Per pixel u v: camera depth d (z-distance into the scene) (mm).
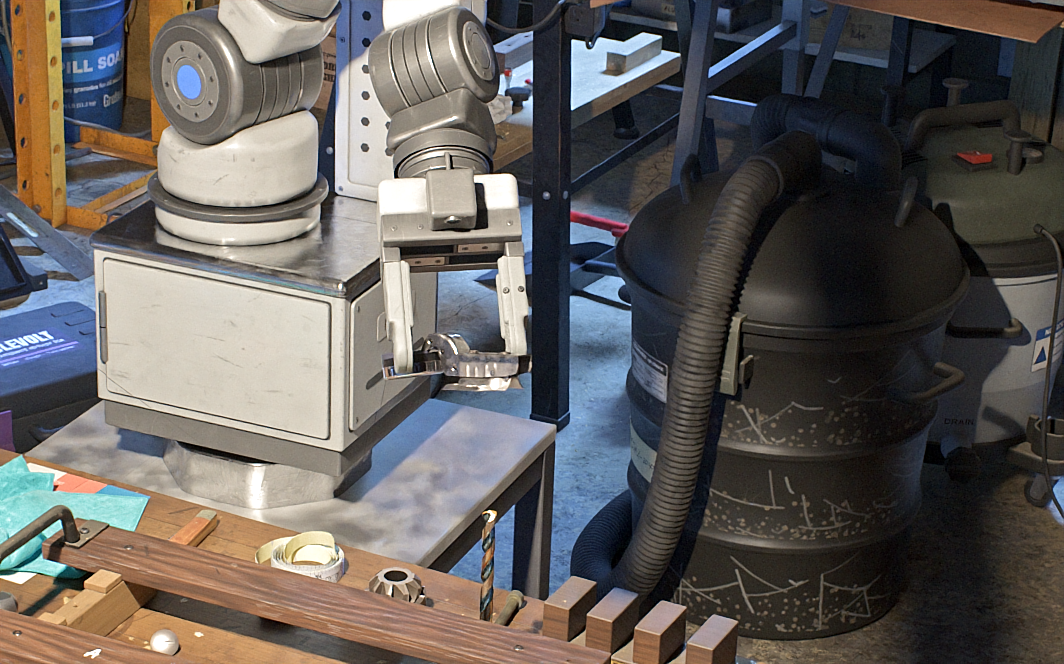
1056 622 3884
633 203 5492
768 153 3591
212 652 1964
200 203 2300
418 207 1763
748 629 3788
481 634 1901
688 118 4576
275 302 2269
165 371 2342
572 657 1875
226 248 2300
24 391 4242
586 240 5280
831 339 3569
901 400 3624
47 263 5057
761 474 3673
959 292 3685
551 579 3950
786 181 3582
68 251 5026
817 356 3588
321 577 2059
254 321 2285
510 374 1715
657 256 3658
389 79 1819
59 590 2043
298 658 1961
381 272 1768
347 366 2279
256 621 2010
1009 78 6010
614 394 4586
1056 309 4057
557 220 4372
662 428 3584
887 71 5674
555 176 4361
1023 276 4039
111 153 5649
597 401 4556
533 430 2544
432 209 1739
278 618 1936
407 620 1916
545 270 4395
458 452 2493
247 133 2280
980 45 6058
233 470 2359
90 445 2477
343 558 2079
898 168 3789
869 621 3841
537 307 4412
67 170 5550
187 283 2299
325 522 2348
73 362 4345
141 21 5943
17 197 5294
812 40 5803
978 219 4015
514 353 1730
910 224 3690
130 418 2387
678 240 3652
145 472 2428
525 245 5242
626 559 3694
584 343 4792
